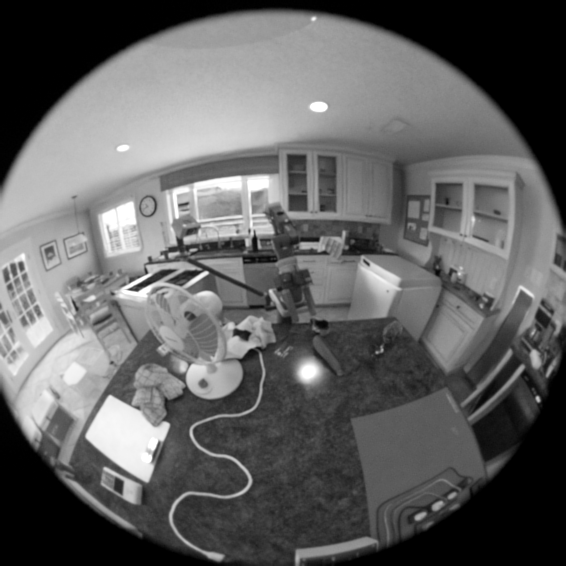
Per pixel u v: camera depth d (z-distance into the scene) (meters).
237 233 2.585
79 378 0.848
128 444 0.233
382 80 0.300
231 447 0.313
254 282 2.322
